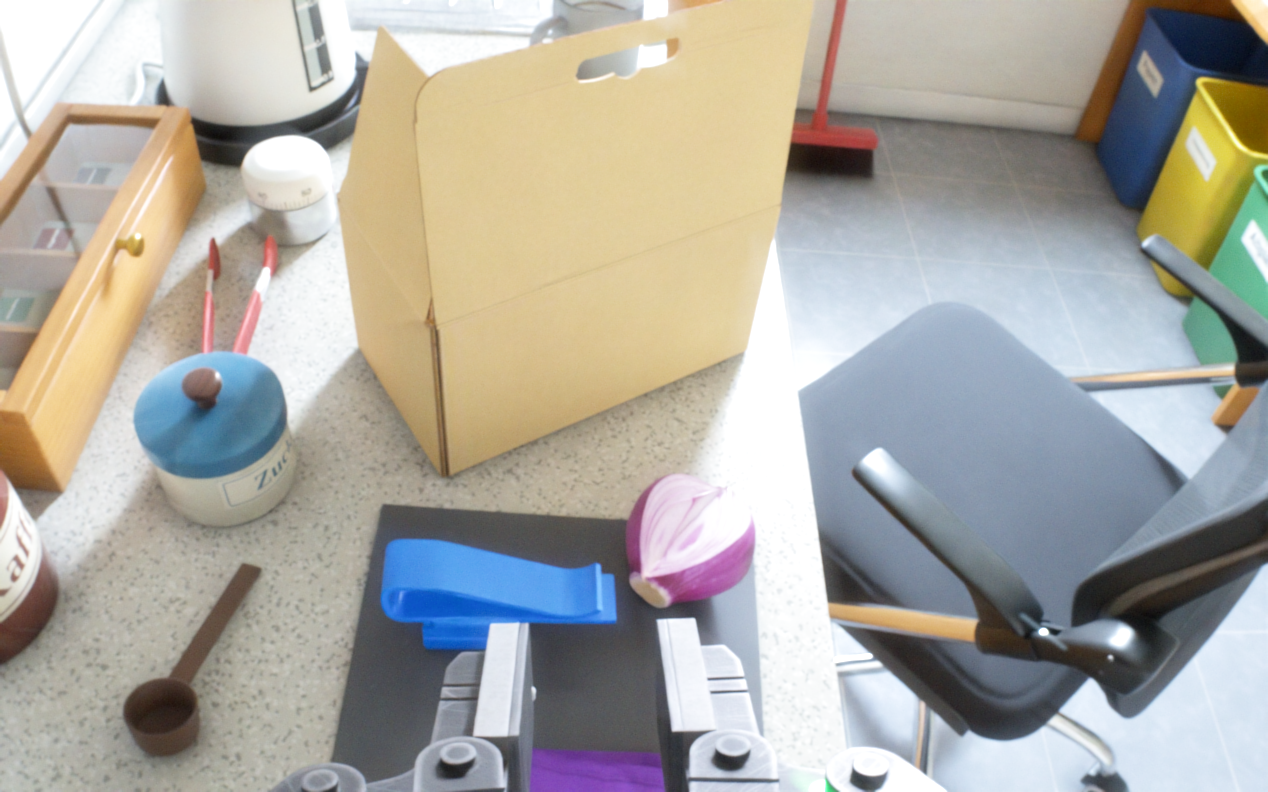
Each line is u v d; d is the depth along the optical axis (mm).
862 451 1205
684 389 710
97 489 613
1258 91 2144
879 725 1531
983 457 1220
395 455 652
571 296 591
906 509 912
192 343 698
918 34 2460
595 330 625
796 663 581
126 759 507
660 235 599
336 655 559
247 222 783
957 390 1284
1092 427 1274
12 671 530
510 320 576
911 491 924
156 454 557
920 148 2538
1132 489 1225
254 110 802
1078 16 2416
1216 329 2060
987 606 896
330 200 770
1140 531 906
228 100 794
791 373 729
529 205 530
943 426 1243
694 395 707
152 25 963
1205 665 1640
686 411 697
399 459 650
